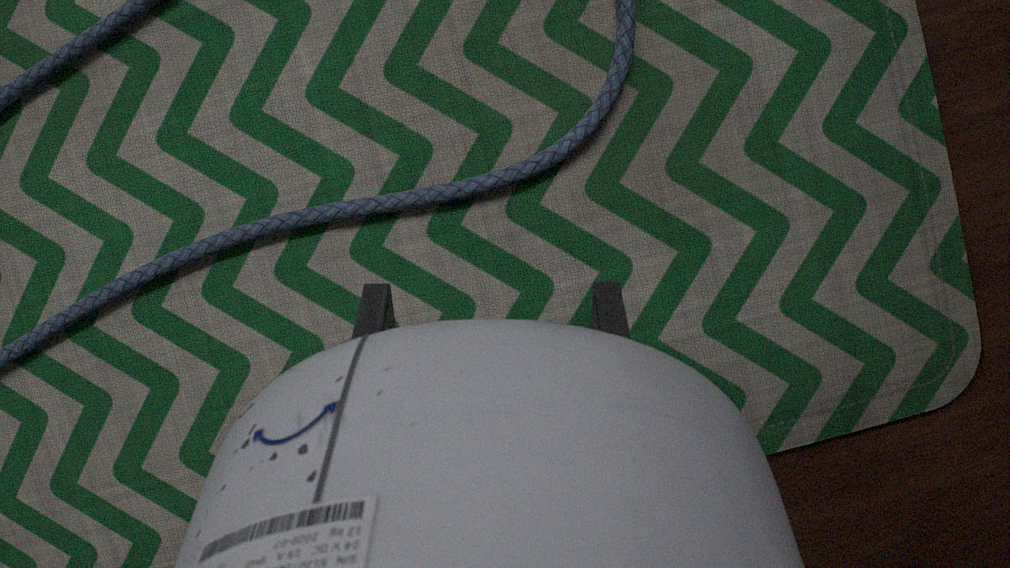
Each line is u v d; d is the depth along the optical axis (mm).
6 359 198
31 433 205
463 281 197
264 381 202
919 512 207
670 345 199
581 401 82
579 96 191
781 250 195
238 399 203
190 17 189
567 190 194
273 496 77
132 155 194
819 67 188
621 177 193
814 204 193
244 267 198
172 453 205
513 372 85
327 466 77
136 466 206
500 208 195
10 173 196
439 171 194
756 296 196
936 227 193
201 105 192
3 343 202
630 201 194
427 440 77
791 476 206
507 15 188
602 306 120
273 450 83
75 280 199
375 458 76
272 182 195
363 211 191
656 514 72
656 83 190
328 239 196
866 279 195
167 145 194
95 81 192
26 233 198
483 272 197
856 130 190
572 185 194
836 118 190
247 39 190
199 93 192
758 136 191
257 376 202
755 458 90
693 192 193
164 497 207
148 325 200
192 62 191
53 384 203
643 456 78
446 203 195
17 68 192
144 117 193
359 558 66
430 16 189
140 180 195
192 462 205
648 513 72
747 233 194
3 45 191
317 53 190
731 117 191
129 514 208
